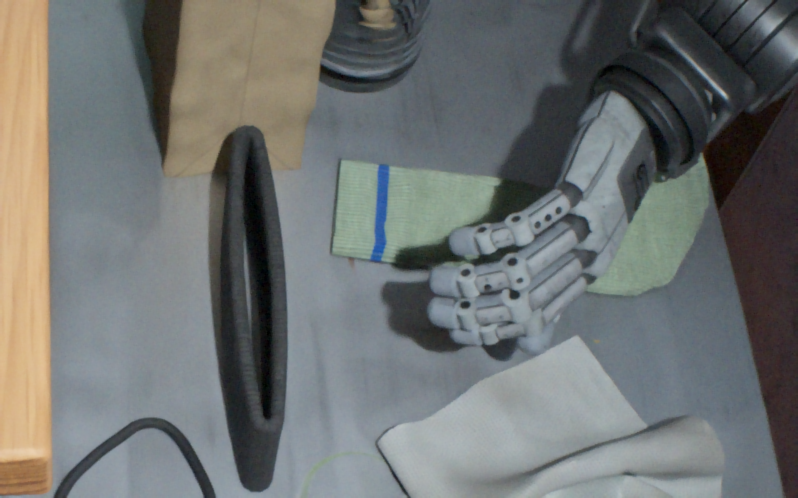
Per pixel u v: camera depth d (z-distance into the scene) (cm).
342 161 88.2
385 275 86.0
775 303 153.8
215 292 84.7
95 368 82.1
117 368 82.2
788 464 148.3
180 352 82.9
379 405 82.3
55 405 81.0
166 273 85.0
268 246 79.9
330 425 81.6
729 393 84.3
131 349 82.8
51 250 85.2
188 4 74.6
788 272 150.7
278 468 80.3
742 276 163.3
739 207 164.7
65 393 81.3
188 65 79.0
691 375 84.6
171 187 87.6
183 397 81.7
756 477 82.1
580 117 75.3
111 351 82.6
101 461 79.8
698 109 74.2
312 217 87.4
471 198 87.5
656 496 77.7
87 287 84.3
